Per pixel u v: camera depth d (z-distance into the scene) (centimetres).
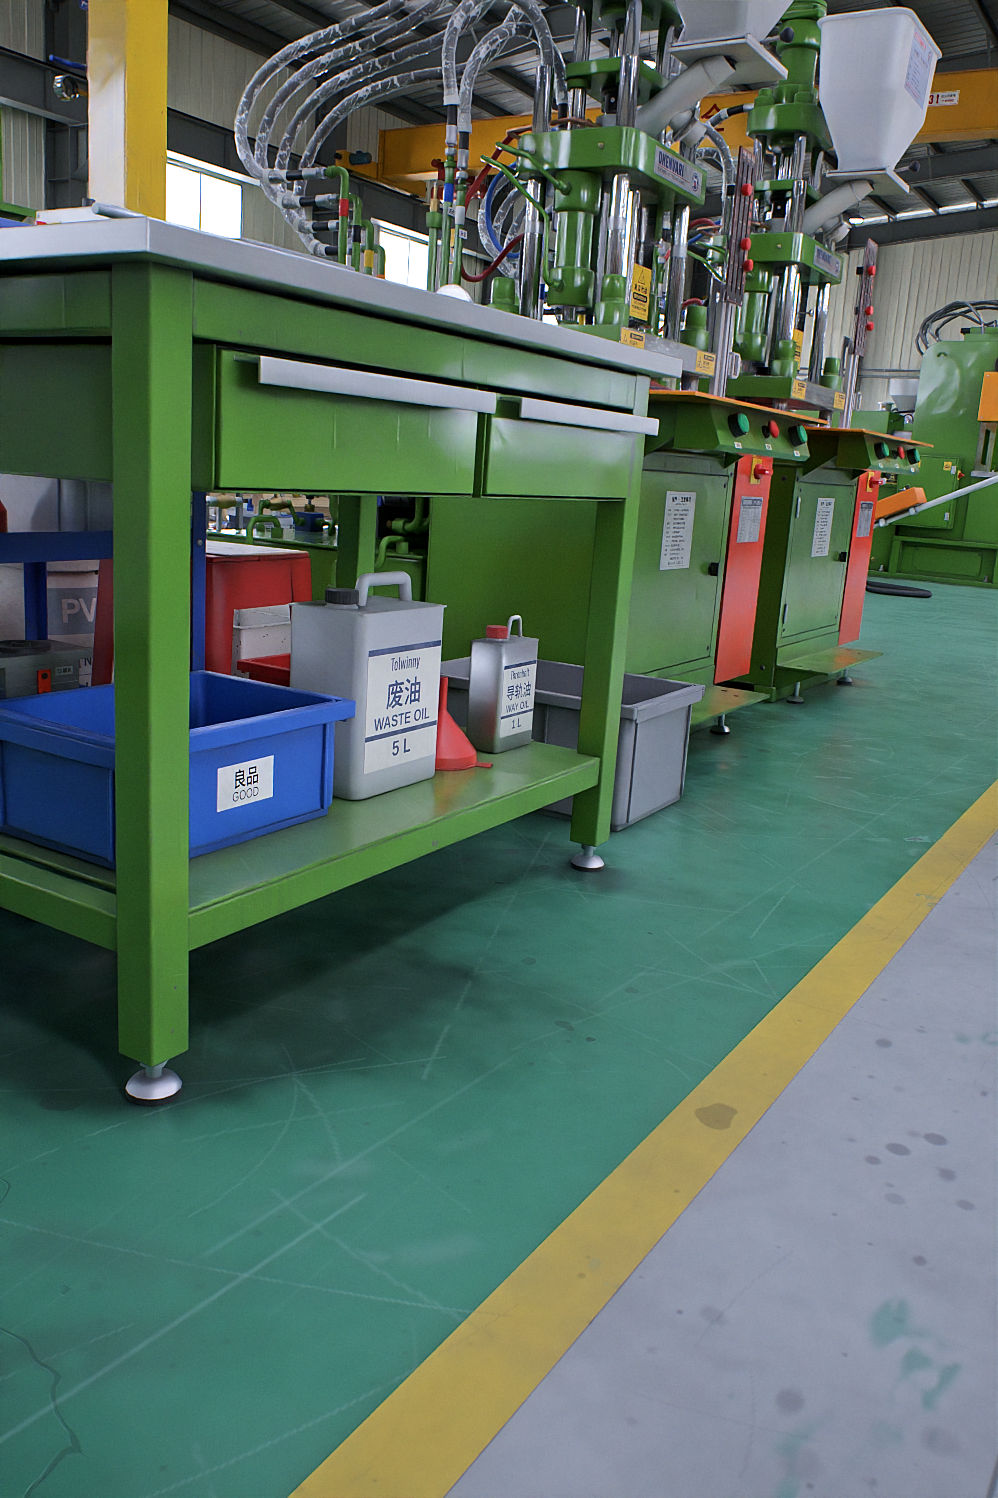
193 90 1673.4
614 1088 128.2
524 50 1685.6
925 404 895.7
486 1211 105.5
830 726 330.0
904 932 179.0
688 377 294.4
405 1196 106.9
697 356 287.0
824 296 377.2
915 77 337.6
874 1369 89.2
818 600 384.5
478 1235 102.1
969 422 881.4
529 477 157.0
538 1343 89.7
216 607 215.3
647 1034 141.1
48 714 140.0
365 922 169.3
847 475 387.6
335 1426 80.7
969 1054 141.2
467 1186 109.0
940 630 582.5
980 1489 78.7
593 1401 84.4
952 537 901.2
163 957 115.3
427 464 137.5
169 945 115.7
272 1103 120.7
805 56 350.4
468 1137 117.0
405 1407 82.7
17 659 191.3
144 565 105.6
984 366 869.6
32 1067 124.2
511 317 140.5
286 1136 115.0
